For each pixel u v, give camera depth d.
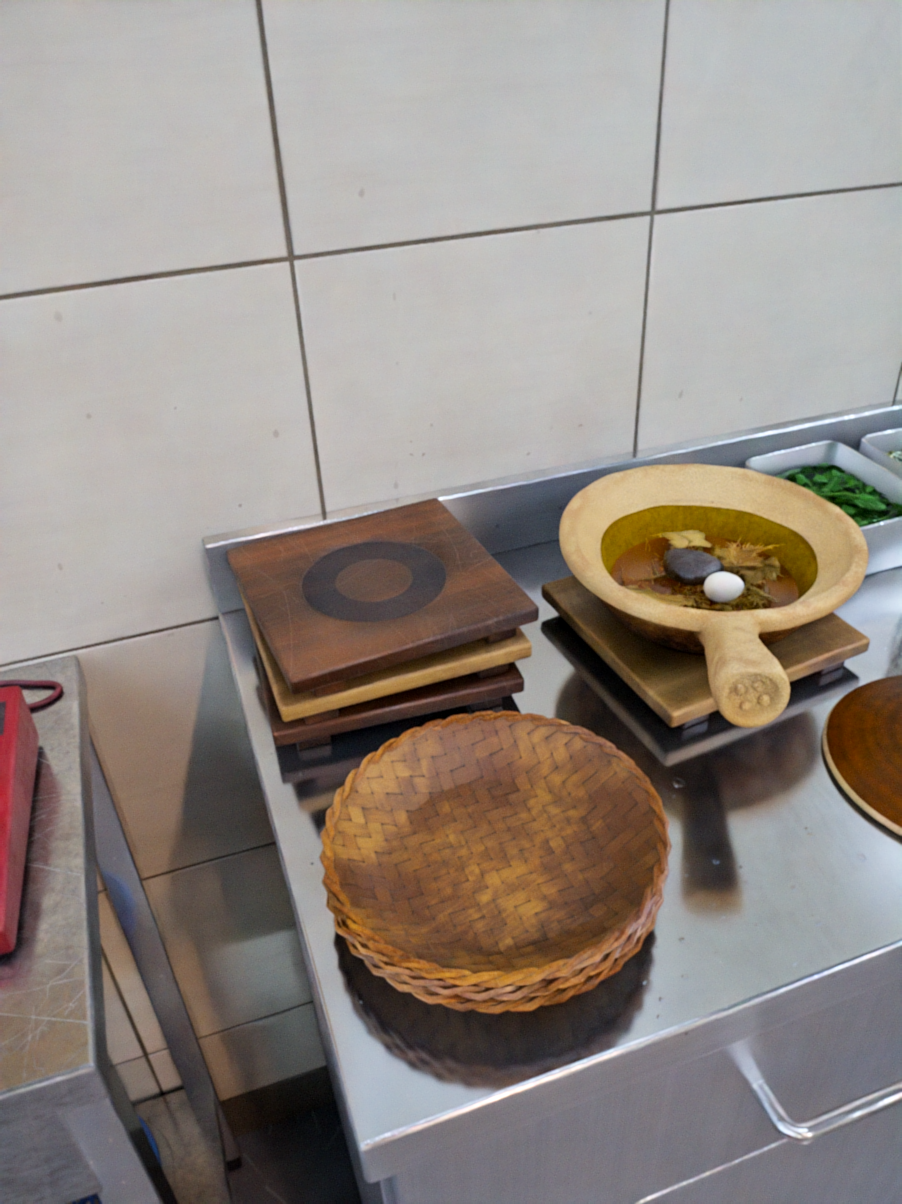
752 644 0.593
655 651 0.722
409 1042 0.499
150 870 0.993
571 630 0.790
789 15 0.739
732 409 0.927
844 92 0.789
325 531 0.783
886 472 0.885
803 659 0.708
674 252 0.816
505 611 0.682
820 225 0.850
